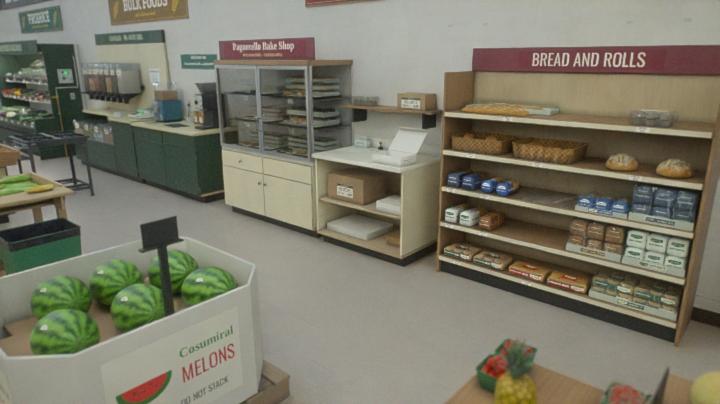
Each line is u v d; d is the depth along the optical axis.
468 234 4.547
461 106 4.107
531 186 4.061
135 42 7.692
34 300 2.379
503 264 3.925
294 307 3.712
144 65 7.671
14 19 11.106
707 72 3.130
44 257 3.442
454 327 3.431
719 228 3.299
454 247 4.241
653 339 3.277
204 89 6.255
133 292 2.303
